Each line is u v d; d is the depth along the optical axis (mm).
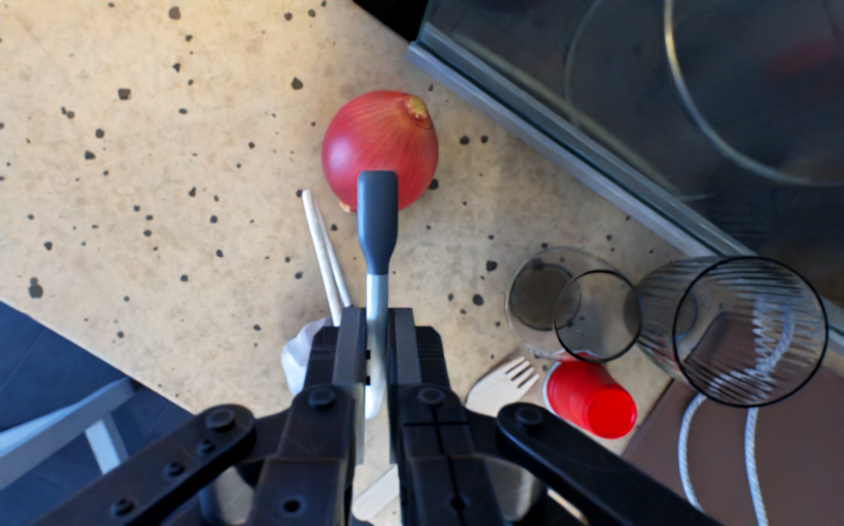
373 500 390
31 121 364
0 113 362
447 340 390
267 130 374
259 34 370
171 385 379
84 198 368
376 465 391
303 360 341
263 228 377
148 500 89
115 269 372
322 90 375
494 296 391
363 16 374
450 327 390
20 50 361
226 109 371
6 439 1000
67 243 369
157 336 376
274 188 376
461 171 384
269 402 384
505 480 107
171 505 92
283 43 372
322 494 84
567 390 369
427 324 388
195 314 377
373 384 153
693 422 402
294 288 381
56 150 366
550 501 115
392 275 385
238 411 109
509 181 387
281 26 371
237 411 109
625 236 395
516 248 390
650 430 400
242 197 375
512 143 386
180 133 370
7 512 1211
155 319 376
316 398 110
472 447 101
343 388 116
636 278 397
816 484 410
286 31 371
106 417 1024
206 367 380
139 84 367
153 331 376
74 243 370
